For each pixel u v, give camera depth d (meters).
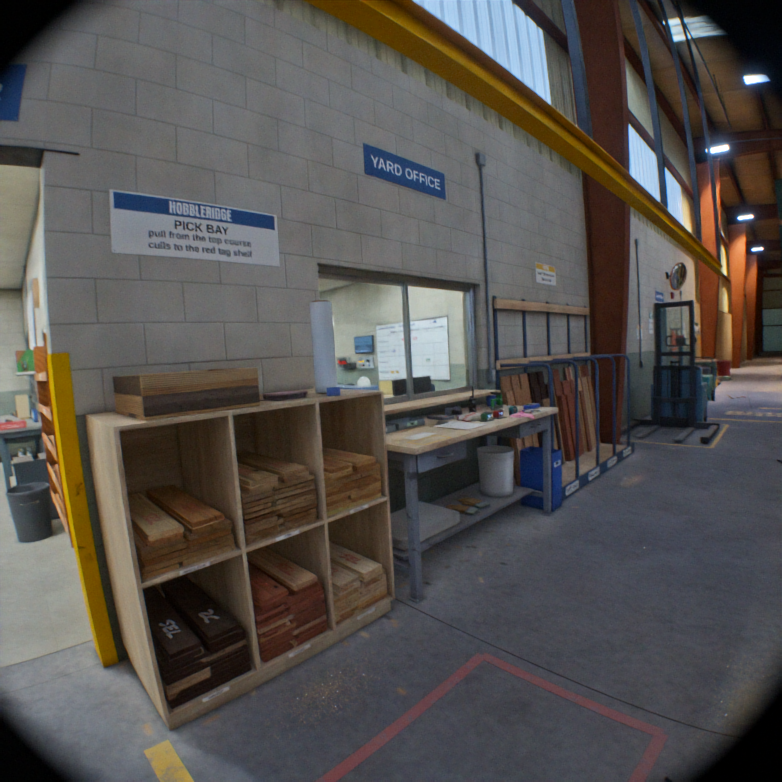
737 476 4.015
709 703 1.418
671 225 3.893
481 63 1.629
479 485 3.798
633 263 7.134
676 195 10.569
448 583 2.584
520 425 3.148
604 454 5.074
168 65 1.991
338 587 2.073
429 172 3.387
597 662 1.778
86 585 1.830
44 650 1.956
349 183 2.836
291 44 2.478
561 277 5.090
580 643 1.922
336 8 1.153
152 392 1.492
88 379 1.842
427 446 2.344
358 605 2.166
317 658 1.962
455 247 3.643
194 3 2.041
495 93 1.653
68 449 1.786
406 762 1.368
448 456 2.491
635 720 1.424
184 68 2.049
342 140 2.783
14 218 3.777
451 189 3.591
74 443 1.803
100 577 1.874
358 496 2.153
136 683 1.773
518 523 3.415
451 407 3.369
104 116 1.813
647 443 5.732
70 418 1.791
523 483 3.781
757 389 10.552
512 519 3.505
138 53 1.882
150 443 2.026
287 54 2.464
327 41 2.663
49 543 3.361
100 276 1.859
